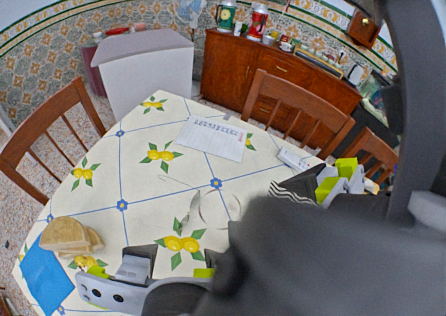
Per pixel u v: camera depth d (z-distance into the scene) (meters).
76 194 0.348
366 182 0.390
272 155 0.520
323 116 0.508
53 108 0.337
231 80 1.472
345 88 0.997
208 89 1.665
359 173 0.119
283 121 1.563
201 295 0.078
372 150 0.482
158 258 0.310
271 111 1.540
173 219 0.367
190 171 0.445
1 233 0.534
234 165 0.476
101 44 0.784
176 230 0.353
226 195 0.421
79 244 0.231
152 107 0.572
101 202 0.354
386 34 0.612
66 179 0.362
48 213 0.294
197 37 1.602
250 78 1.376
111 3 1.340
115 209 0.353
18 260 0.177
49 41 0.918
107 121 1.487
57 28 0.902
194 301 0.070
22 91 0.907
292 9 0.971
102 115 1.529
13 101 0.826
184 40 0.829
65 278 0.219
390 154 0.434
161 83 0.928
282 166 0.501
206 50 1.320
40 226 0.265
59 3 0.663
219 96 1.678
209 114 0.587
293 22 1.073
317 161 0.540
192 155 0.475
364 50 0.884
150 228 0.345
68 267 0.239
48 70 1.151
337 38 0.969
